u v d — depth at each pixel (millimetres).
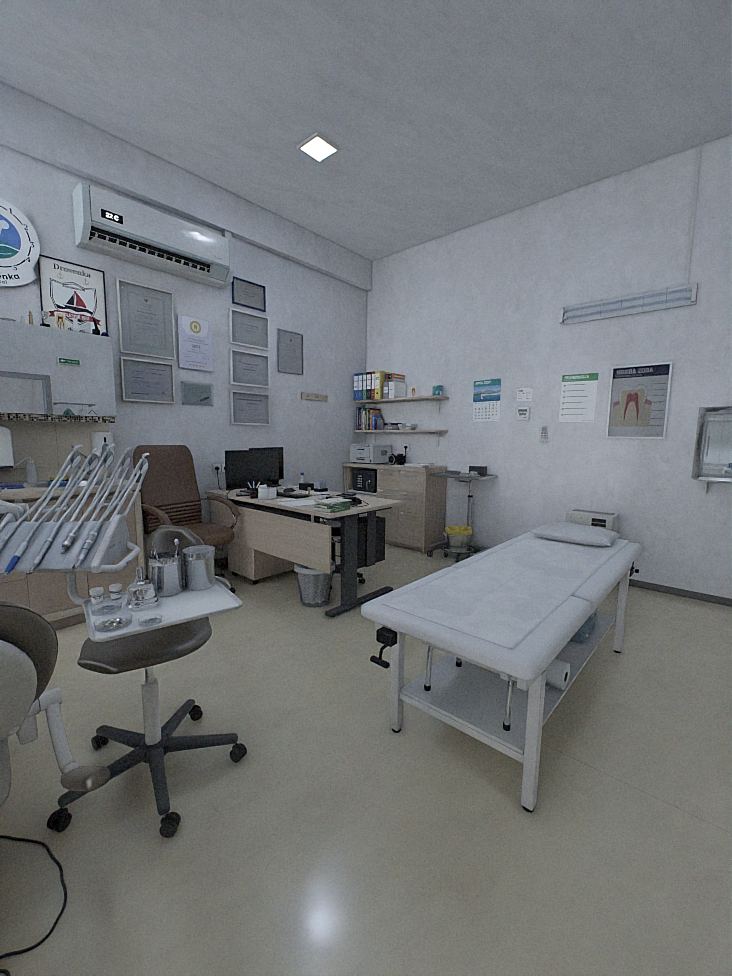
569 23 2122
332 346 4831
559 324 3733
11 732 955
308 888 1133
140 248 3106
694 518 3207
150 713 1474
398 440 5050
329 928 1040
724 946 1003
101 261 3053
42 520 1333
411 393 4713
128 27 2167
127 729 1742
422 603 1555
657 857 1224
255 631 2638
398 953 989
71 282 2919
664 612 2990
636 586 3503
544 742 1695
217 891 1122
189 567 1343
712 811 1378
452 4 2038
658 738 1720
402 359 4907
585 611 1548
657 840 1277
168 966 958
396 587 3444
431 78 2470
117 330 3174
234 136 2972
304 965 964
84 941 1003
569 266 3636
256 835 1284
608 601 3187
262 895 1114
